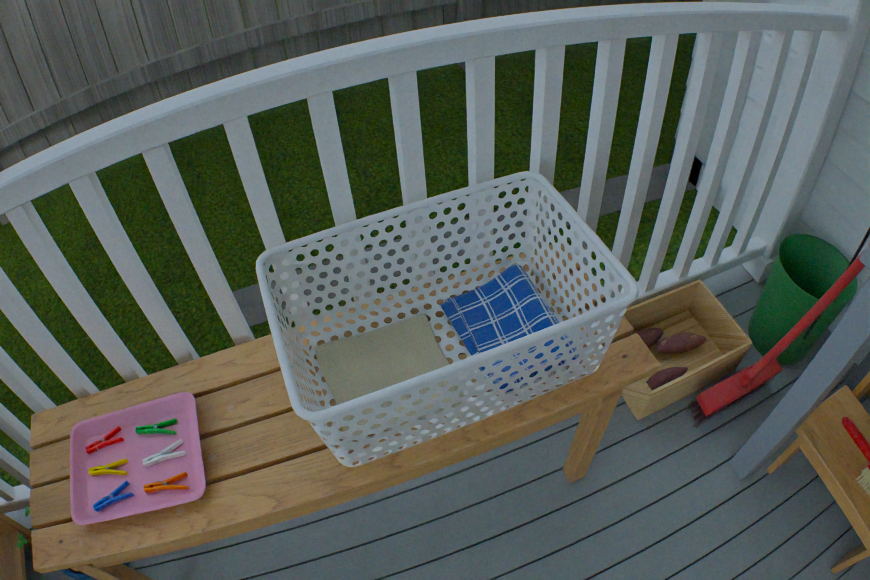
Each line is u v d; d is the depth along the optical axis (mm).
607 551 1085
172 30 1875
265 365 890
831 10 910
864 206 1172
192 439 793
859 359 1326
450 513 1173
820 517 1062
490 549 1108
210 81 2120
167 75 1975
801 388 900
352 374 865
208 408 836
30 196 581
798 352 1310
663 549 1074
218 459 776
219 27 1960
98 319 796
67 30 1638
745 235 1404
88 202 643
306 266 831
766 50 1307
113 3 1664
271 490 744
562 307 933
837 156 1208
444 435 800
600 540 1104
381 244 1731
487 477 1222
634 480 1192
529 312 899
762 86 1024
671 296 1401
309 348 911
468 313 926
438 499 1191
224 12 1922
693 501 1141
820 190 1311
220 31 1975
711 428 1262
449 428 803
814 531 1042
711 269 1436
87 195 635
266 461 776
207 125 642
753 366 1166
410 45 677
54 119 1843
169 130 622
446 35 689
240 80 640
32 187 575
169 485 730
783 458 1097
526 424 809
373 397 618
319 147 748
